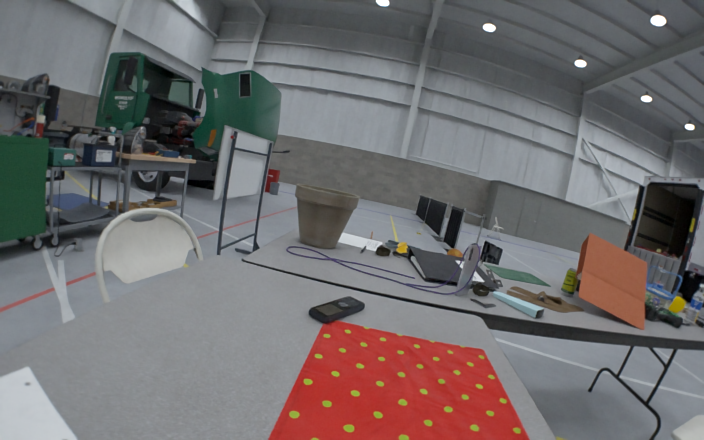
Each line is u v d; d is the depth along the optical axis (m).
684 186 5.911
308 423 0.301
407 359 0.485
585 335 0.815
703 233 5.268
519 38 11.914
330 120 14.708
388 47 13.896
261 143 2.647
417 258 1.110
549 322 0.786
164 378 0.295
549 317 0.831
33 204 1.460
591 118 13.927
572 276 1.125
